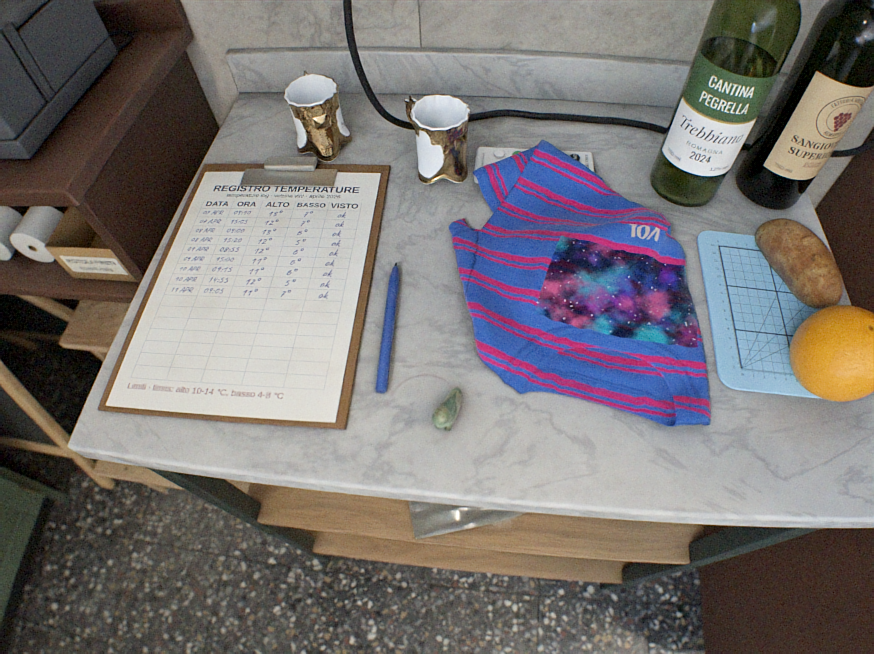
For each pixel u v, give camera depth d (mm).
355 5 578
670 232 480
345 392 430
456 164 547
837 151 546
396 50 610
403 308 479
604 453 398
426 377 439
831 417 403
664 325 441
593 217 518
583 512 384
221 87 692
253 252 516
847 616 578
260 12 593
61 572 1170
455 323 467
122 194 552
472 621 1103
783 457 388
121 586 1154
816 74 403
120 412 429
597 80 609
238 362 448
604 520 724
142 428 423
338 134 580
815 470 380
